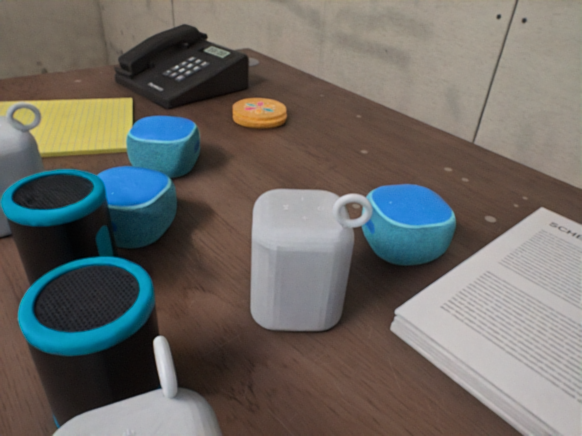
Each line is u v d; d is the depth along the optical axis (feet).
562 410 1.121
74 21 6.965
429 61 2.898
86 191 1.304
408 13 2.910
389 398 1.207
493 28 2.526
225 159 2.269
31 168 1.602
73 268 1.027
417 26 2.889
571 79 2.299
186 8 5.056
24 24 6.586
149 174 1.691
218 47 3.113
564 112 2.371
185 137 2.004
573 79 2.292
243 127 2.608
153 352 1.023
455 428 1.149
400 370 1.283
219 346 1.312
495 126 2.683
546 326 1.353
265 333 1.362
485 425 1.161
